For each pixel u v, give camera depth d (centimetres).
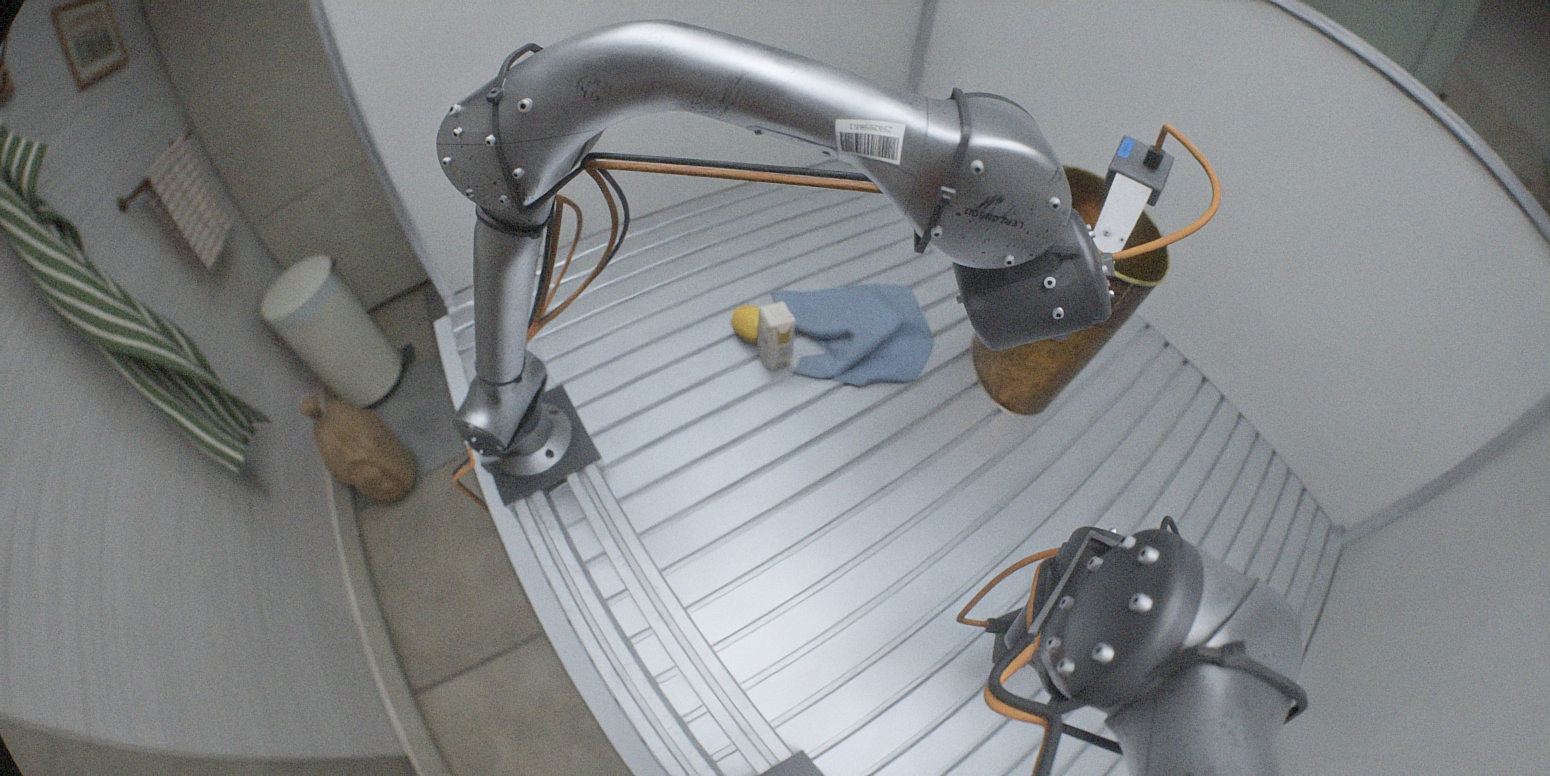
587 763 88.1
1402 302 37.1
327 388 132.8
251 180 93.3
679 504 58.2
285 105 86.5
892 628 50.8
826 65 17.1
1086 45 63.6
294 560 77.5
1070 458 64.9
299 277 100.4
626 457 62.4
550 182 20.9
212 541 52.2
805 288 81.2
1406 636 26.0
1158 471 64.1
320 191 115.9
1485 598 15.5
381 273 155.4
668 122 78.1
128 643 21.5
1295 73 37.1
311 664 63.2
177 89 52.5
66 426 21.7
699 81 16.6
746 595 52.3
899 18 83.2
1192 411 71.5
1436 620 22.2
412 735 78.0
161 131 49.6
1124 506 60.5
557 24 53.2
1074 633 13.2
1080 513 59.8
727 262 84.0
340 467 98.7
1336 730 26.5
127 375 35.5
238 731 33.6
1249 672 8.0
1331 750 24.6
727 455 62.6
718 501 58.8
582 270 81.4
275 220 109.1
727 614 50.9
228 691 37.0
